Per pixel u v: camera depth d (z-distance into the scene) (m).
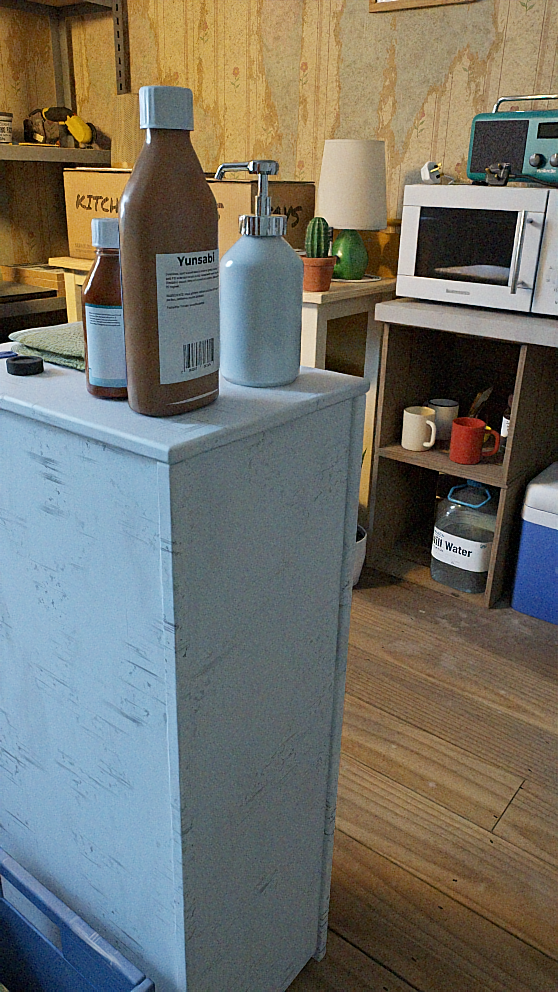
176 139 0.531
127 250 0.542
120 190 2.130
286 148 2.338
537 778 1.356
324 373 0.734
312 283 1.777
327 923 1.011
